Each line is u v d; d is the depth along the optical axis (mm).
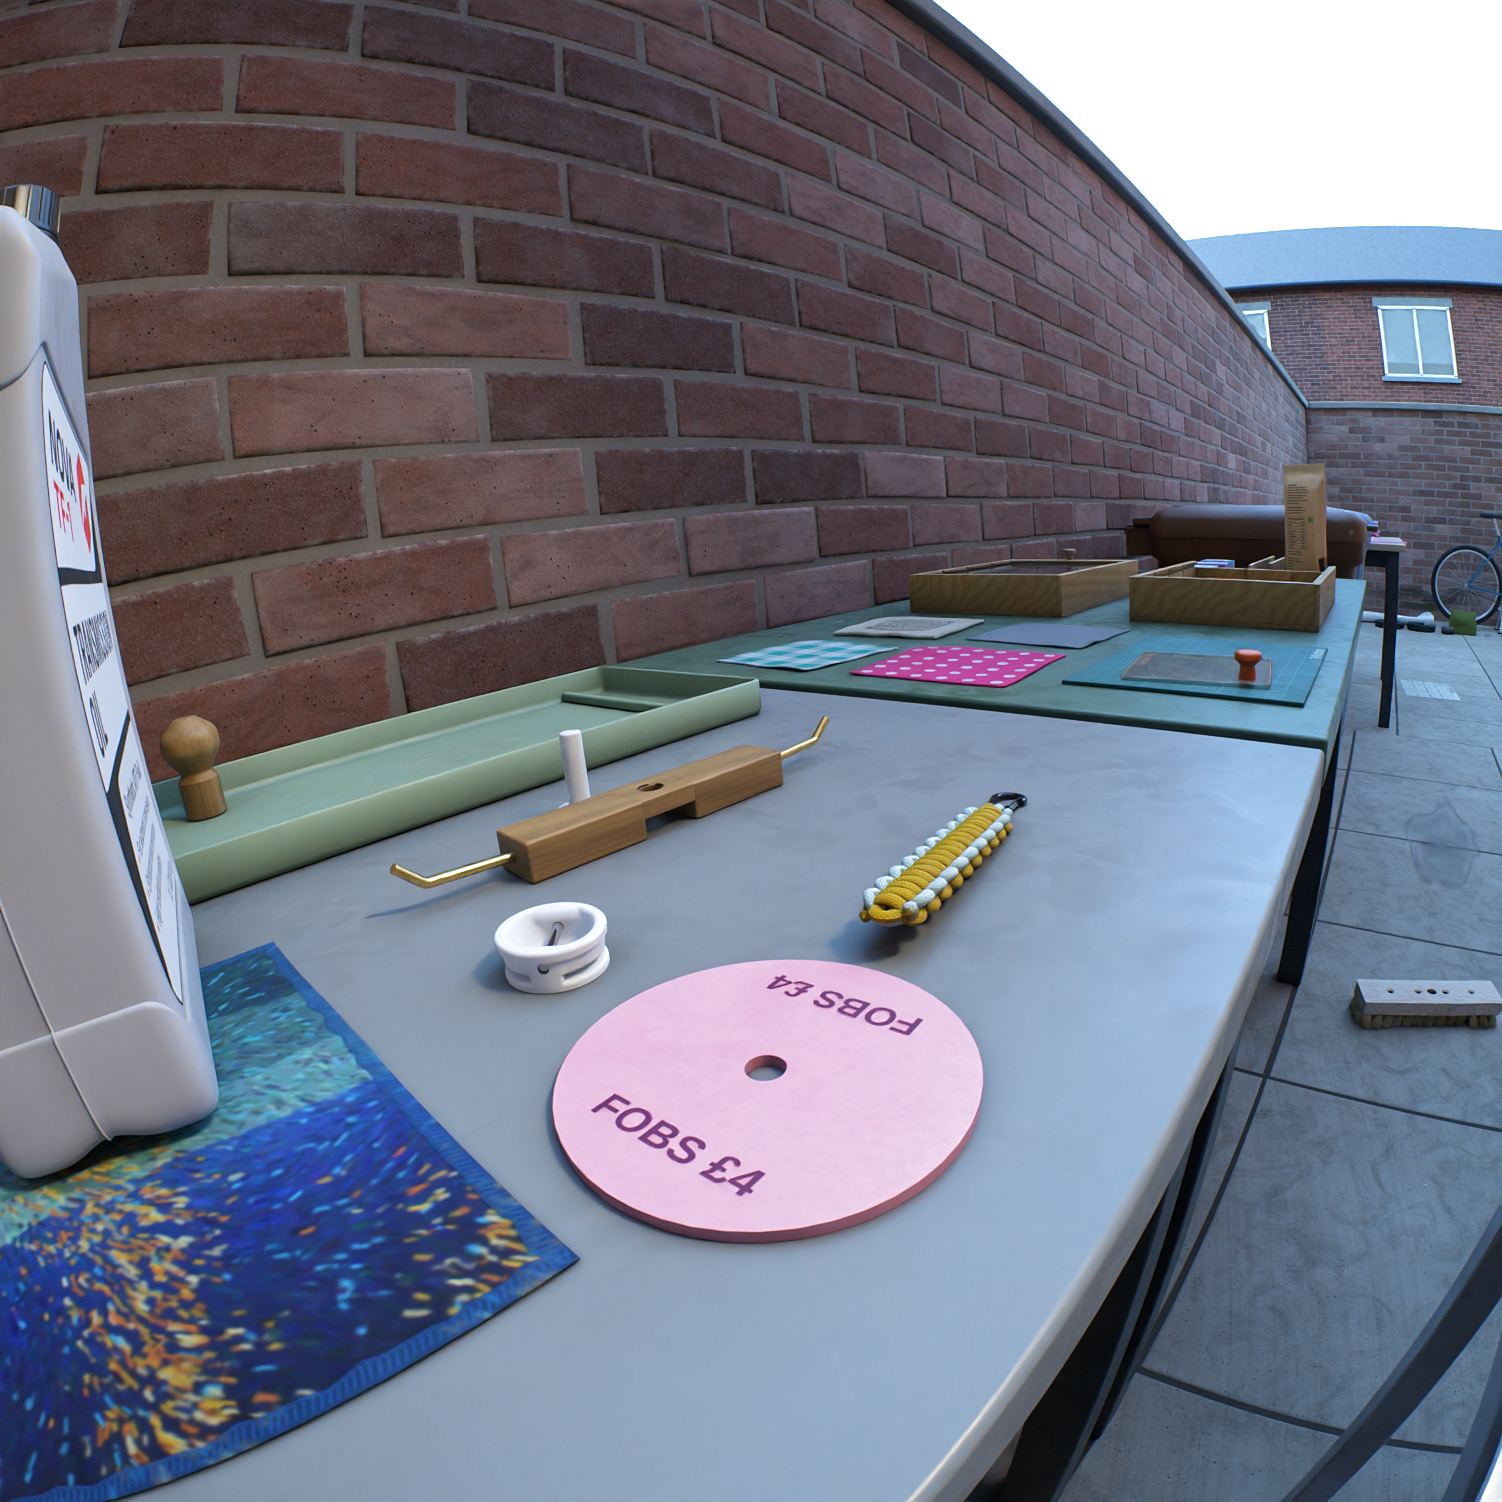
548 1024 191
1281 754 330
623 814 300
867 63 957
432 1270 113
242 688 532
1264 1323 663
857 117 959
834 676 600
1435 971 1209
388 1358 95
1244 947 187
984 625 805
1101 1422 576
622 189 705
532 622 715
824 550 1004
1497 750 2284
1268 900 208
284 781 436
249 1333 95
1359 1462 247
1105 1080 149
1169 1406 599
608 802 307
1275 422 4059
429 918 254
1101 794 309
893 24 993
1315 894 1235
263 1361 90
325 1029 188
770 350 890
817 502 988
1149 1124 134
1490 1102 847
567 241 673
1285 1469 467
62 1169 123
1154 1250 386
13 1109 110
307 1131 148
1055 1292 102
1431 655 3991
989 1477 571
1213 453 2656
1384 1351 552
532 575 708
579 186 669
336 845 314
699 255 792
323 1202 127
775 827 311
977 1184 128
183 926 195
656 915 246
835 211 945
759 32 797
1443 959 1237
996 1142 137
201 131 409
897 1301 106
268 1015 194
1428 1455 382
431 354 602
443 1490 74
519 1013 196
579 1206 131
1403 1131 871
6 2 207
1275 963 1376
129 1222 113
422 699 643
